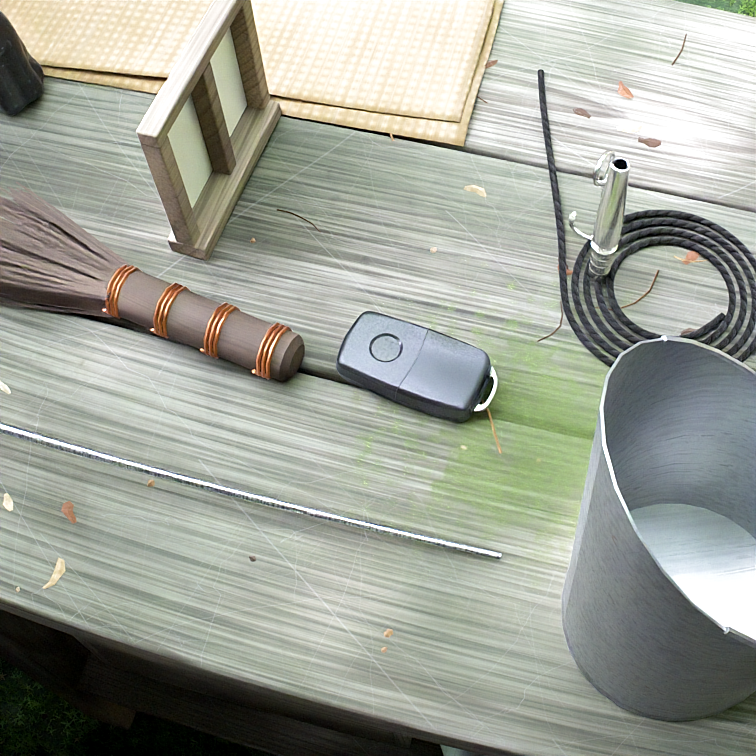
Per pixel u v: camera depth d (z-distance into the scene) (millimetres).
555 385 491
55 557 437
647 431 388
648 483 432
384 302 514
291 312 510
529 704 410
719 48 615
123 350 495
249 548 444
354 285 519
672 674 340
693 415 390
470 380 476
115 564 437
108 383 485
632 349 317
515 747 401
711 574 435
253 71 539
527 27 620
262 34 608
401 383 474
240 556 442
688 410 385
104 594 429
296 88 584
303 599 432
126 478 459
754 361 501
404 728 411
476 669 418
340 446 472
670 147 572
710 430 399
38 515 447
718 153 571
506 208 547
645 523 448
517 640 425
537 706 410
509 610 433
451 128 573
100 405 479
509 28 619
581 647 399
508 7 629
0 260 500
